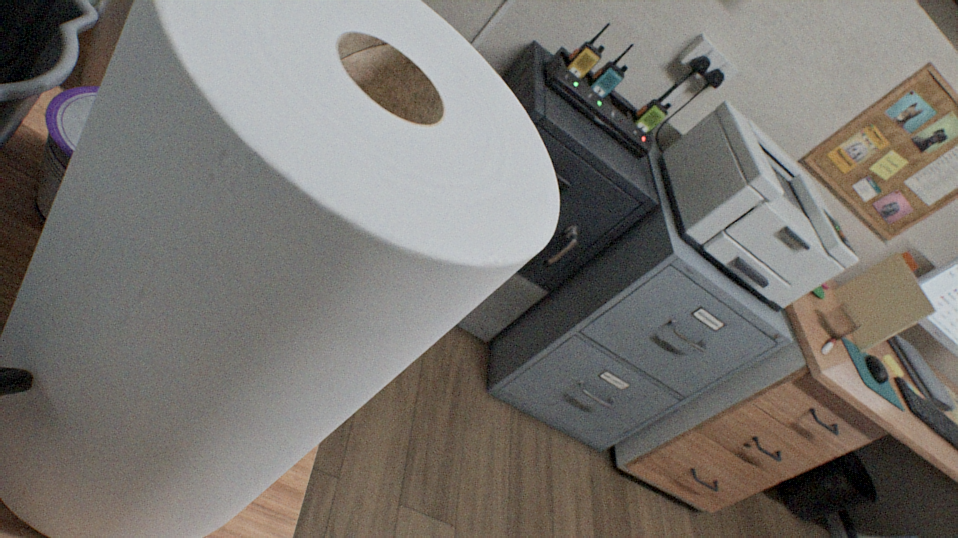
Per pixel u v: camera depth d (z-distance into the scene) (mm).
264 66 156
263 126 143
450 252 160
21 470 243
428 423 1652
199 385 188
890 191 2030
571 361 1754
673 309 1603
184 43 142
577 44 1779
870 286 2045
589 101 1611
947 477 2512
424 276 162
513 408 1900
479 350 1957
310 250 150
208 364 181
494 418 1822
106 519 250
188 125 142
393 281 160
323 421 224
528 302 1875
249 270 156
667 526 2040
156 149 150
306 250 150
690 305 1591
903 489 2619
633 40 1763
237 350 176
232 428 205
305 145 148
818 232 1620
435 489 1542
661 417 1960
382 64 211
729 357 1713
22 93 273
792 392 1689
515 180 207
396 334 183
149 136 150
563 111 1560
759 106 1874
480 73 241
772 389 1687
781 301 1679
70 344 196
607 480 1983
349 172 153
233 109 139
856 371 1786
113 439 212
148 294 170
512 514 1652
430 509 1498
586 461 1972
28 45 342
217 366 181
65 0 325
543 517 1716
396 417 1596
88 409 206
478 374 1889
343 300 163
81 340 192
